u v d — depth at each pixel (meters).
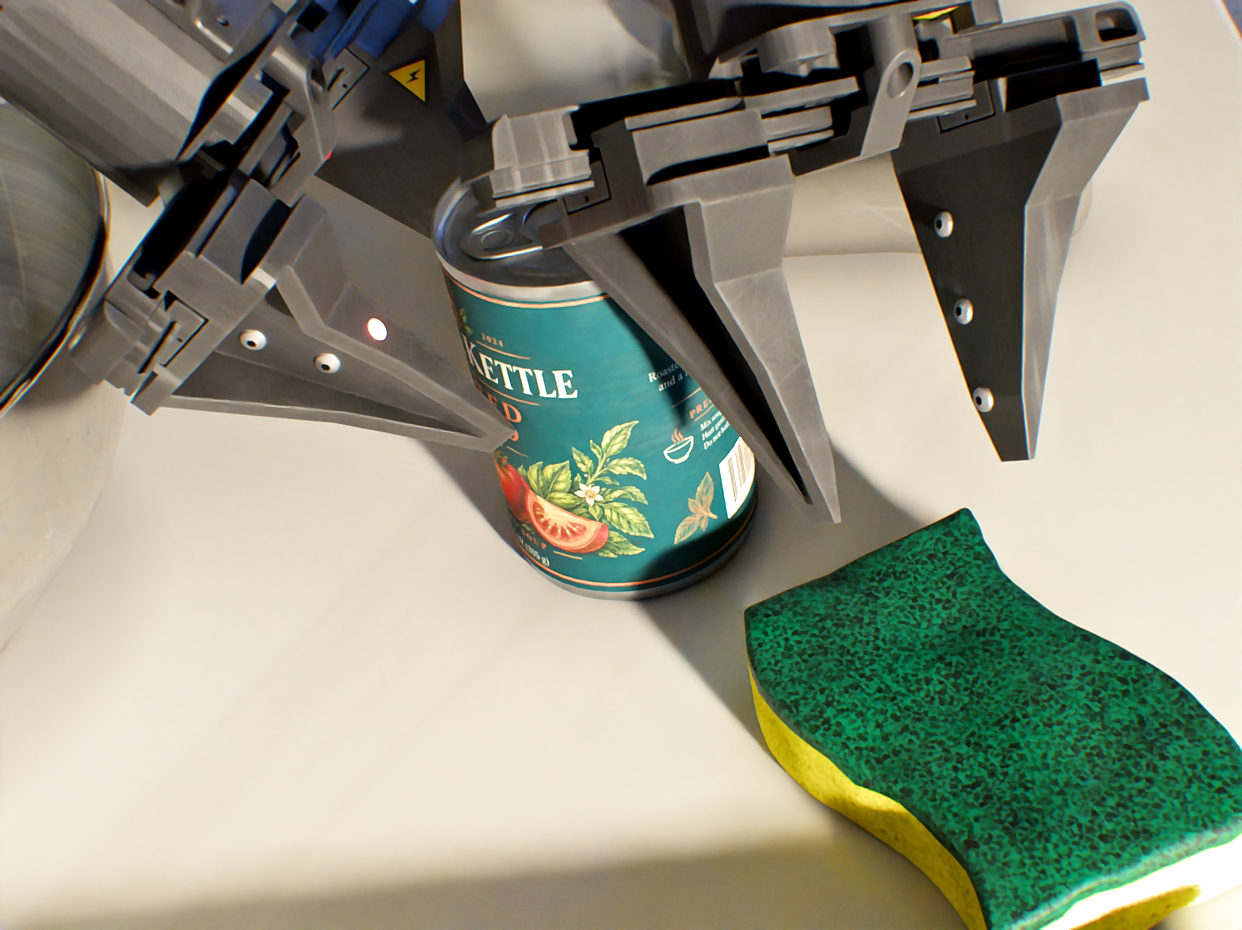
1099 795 0.391
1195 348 0.531
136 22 0.421
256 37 0.434
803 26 0.373
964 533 0.453
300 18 0.454
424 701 0.477
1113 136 0.414
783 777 0.441
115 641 0.512
